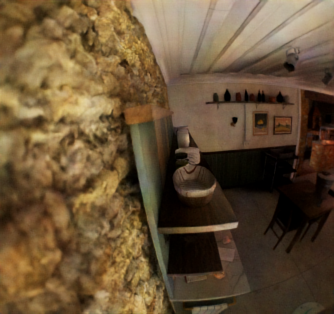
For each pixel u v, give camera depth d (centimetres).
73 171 18.9
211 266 46.6
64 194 17.6
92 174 22.9
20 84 9.3
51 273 9.8
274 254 128.9
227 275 66.8
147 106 25.6
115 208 27.5
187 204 44.7
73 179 19.3
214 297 53.8
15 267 5.4
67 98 15.7
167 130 106.4
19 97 9.7
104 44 26.7
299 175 294.9
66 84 15.9
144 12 56.8
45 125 14.0
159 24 75.5
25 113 11.0
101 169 24.7
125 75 37.2
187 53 142.3
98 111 24.8
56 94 14.5
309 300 45.8
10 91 8.0
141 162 31.4
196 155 80.2
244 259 139.8
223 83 254.6
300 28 51.4
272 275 101.5
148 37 78.5
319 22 33.2
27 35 8.3
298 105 240.9
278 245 139.7
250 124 273.4
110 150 30.0
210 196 43.9
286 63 95.9
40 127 13.1
